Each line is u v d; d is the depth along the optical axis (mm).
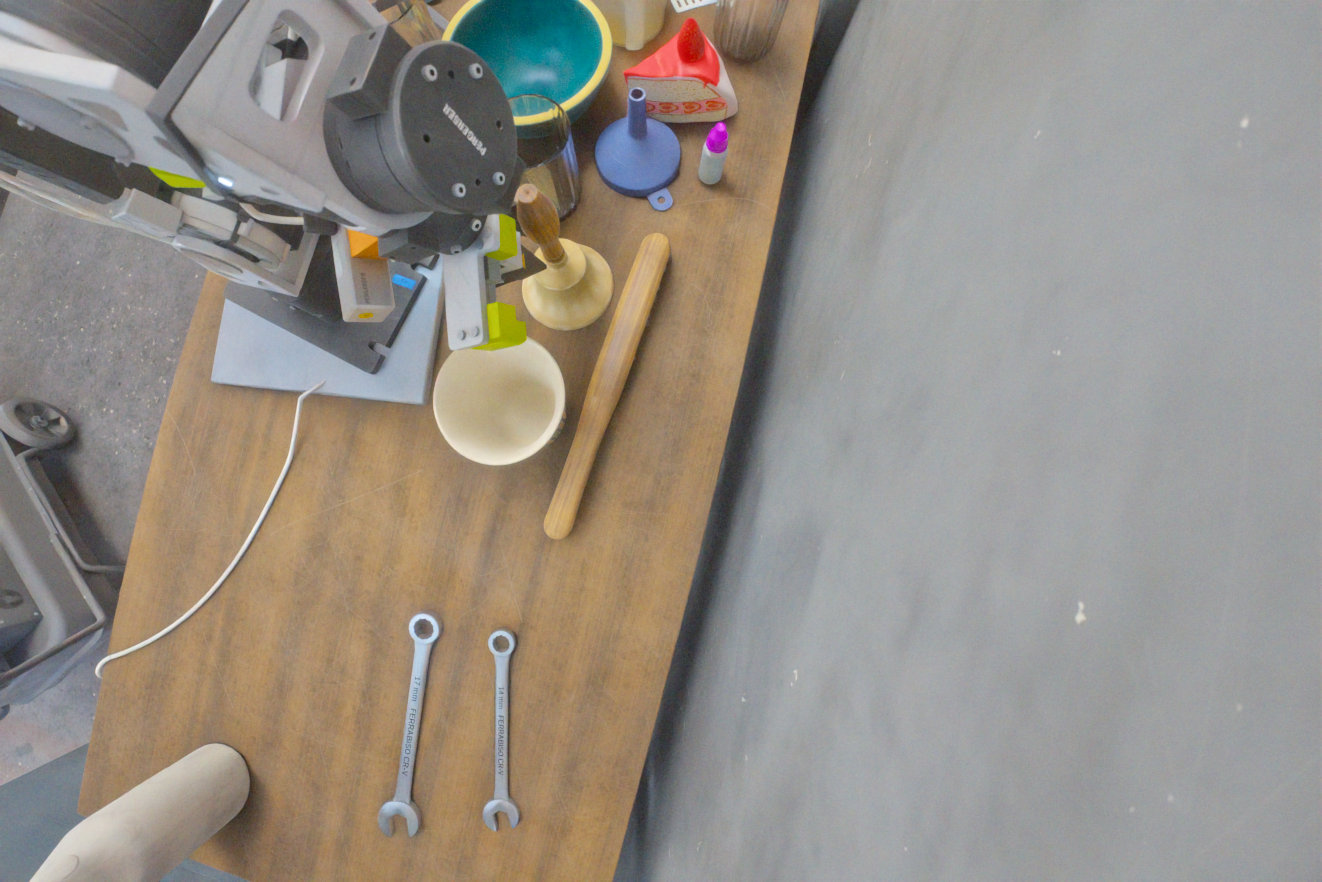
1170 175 99
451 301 278
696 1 460
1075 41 138
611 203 445
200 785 359
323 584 420
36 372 1286
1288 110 76
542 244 327
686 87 400
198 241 274
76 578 1053
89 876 273
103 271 1309
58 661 1026
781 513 354
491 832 404
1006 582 125
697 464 428
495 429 403
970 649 132
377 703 413
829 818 176
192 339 437
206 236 284
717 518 610
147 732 409
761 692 292
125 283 1305
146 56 126
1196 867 65
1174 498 86
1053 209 137
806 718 222
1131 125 112
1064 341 124
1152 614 84
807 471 320
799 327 430
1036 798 97
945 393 179
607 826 405
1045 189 142
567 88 441
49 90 112
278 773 407
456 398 343
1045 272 136
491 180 179
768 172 448
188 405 432
